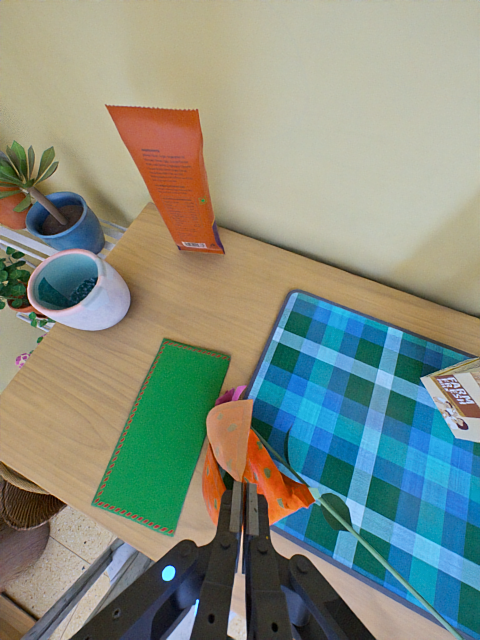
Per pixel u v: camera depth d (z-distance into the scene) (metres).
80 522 0.939
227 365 0.300
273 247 0.367
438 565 0.226
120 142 0.333
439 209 0.231
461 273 0.285
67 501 0.254
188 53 0.205
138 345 0.315
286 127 0.224
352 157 0.223
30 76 0.297
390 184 0.230
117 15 0.202
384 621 0.216
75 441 0.275
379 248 0.305
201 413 0.280
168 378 0.295
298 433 0.269
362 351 0.302
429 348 0.301
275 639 0.076
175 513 0.245
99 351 0.313
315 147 0.229
